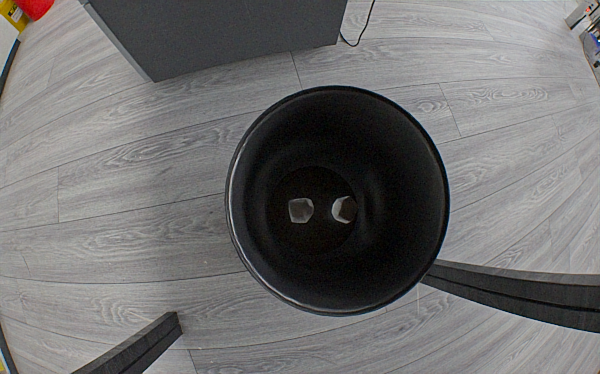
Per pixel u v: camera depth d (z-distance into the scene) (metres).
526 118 0.606
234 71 0.649
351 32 0.683
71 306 0.478
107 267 0.515
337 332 0.474
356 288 0.282
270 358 0.459
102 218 0.550
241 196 0.301
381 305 0.219
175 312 0.487
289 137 0.380
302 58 0.656
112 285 0.503
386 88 0.629
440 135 0.591
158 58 0.527
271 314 0.490
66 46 0.735
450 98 0.622
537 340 0.379
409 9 0.722
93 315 0.476
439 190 0.261
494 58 0.674
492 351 0.408
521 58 0.686
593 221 0.468
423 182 0.295
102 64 0.685
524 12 0.803
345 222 0.510
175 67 0.579
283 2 0.456
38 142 0.618
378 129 0.336
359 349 0.458
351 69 0.645
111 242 0.533
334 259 0.451
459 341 0.438
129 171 0.582
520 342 0.396
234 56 0.602
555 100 0.634
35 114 0.651
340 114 0.340
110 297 0.494
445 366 0.419
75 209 0.556
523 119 0.605
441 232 0.242
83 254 0.522
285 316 0.488
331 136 0.413
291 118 0.325
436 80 0.638
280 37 0.567
